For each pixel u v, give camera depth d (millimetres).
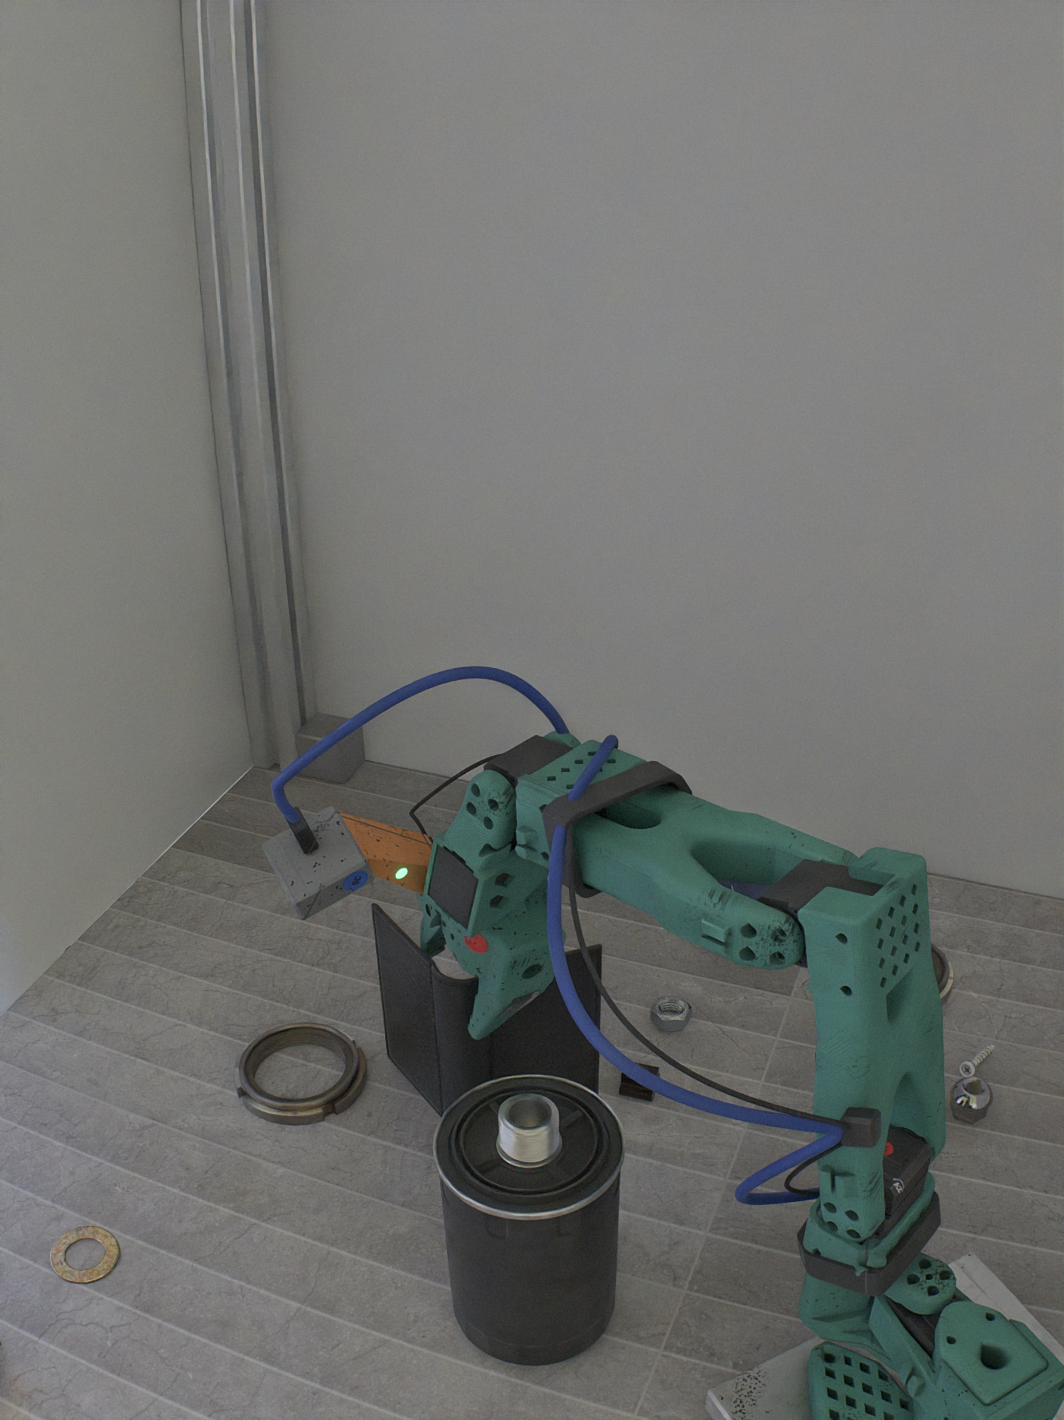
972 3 620
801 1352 554
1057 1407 472
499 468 866
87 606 795
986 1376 459
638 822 530
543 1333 546
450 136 766
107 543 802
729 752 905
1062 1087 710
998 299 696
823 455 781
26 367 698
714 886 471
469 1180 518
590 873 509
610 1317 581
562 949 448
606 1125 544
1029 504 746
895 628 817
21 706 751
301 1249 629
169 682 895
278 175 819
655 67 702
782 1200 523
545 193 764
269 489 897
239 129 771
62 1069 736
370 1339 583
